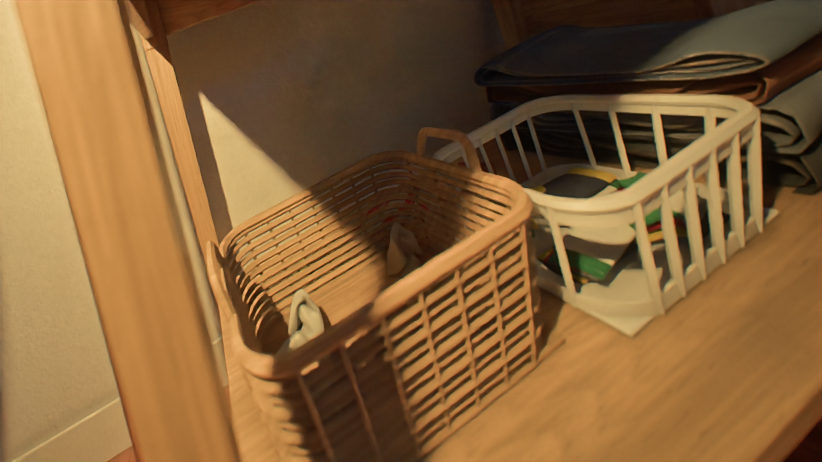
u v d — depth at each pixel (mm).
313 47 766
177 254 147
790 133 360
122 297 141
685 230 357
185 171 607
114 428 621
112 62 146
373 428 268
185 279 147
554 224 331
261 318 509
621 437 247
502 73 679
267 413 276
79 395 620
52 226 632
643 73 448
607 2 680
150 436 140
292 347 414
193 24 650
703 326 289
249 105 725
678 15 589
